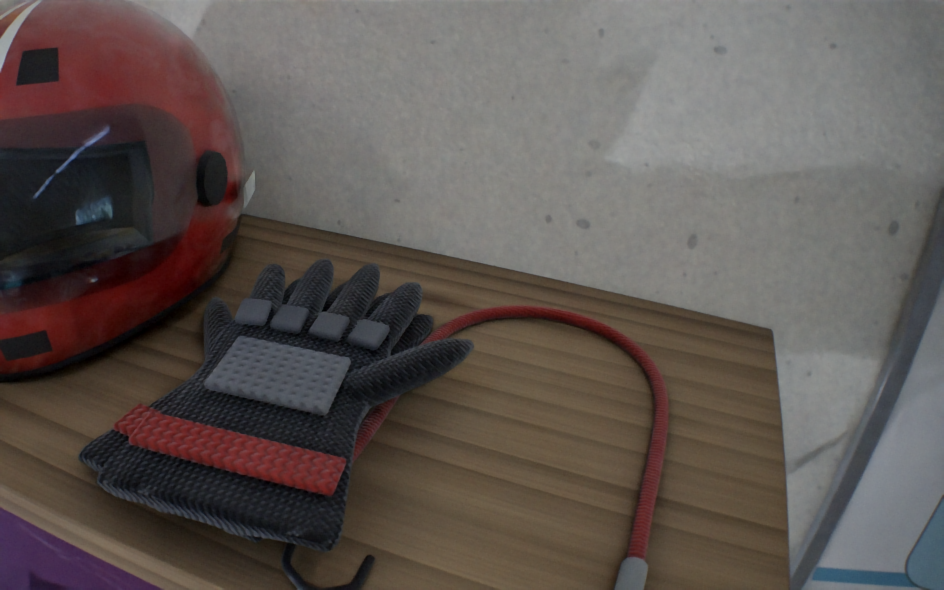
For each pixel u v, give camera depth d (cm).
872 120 39.2
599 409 40.1
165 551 31.3
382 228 59.3
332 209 60.7
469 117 52.1
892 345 43.5
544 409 40.2
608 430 38.5
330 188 59.9
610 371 43.4
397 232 58.9
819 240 43.9
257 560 31.0
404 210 57.7
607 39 45.3
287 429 33.7
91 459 34.6
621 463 36.1
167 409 34.8
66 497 34.0
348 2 52.3
